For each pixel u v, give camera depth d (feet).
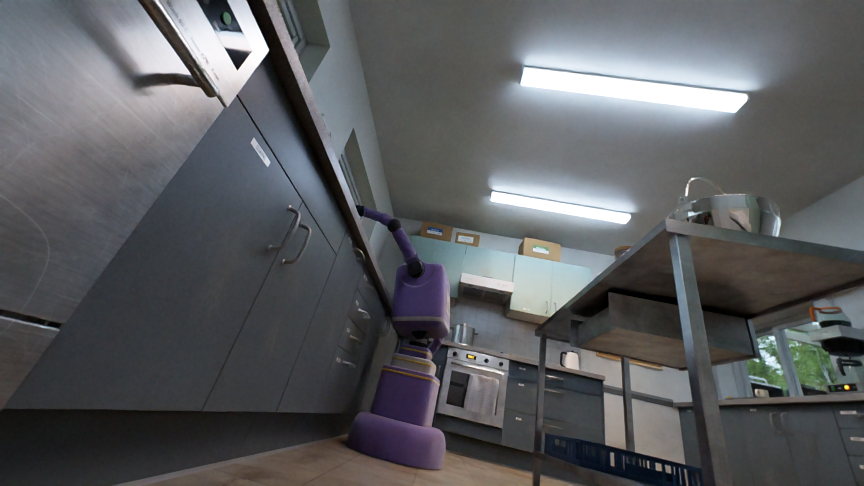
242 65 2.147
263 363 3.164
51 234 1.329
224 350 2.577
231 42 2.024
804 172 8.876
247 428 3.490
